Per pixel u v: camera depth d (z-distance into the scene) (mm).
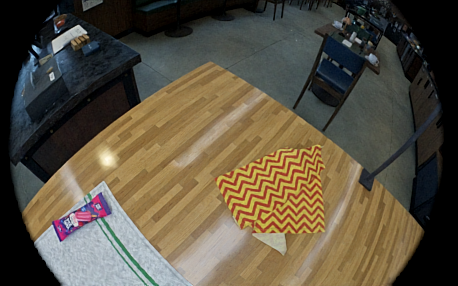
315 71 1505
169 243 389
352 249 402
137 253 359
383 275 337
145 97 1757
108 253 342
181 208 440
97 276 299
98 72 521
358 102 2142
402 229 426
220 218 438
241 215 437
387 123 2031
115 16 2078
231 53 2310
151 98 620
